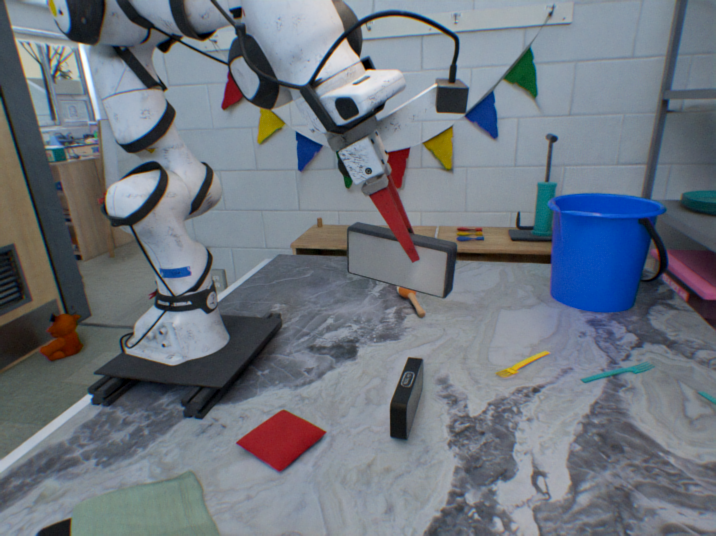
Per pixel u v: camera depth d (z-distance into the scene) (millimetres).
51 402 2138
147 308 3125
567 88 1797
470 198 2029
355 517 626
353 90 455
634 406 822
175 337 942
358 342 1087
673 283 1519
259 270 1603
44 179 2663
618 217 1063
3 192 2368
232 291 1428
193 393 850
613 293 1155
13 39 2451
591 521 604
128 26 735
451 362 986
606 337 1058
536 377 920
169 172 873
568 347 1024
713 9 1614
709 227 1316
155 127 828
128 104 808
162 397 911
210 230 2375
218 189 969
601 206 1297
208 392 853
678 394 849
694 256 1587
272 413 848
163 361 945
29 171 2552
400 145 2013
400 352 1035
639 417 793
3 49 2400
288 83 472
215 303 980
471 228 2015
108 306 3188
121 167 4095
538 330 1104
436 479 683
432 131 1963
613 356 981
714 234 1251
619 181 1875
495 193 1998
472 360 990
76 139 7393
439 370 959
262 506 650
